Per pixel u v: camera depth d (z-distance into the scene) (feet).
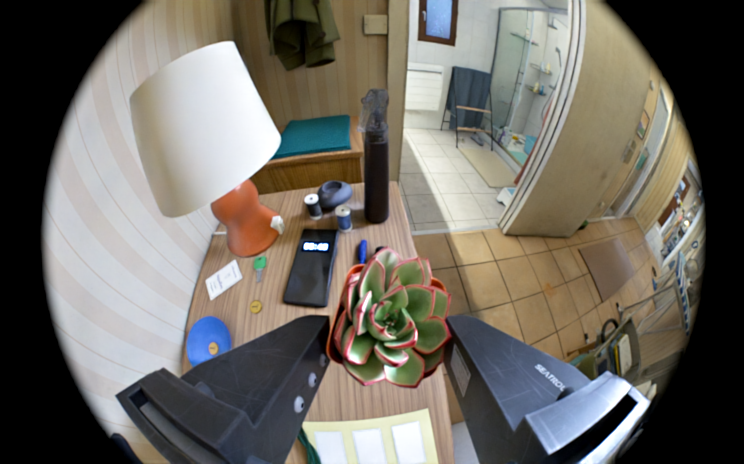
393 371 0.265
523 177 3.387
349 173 1.794
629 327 1.103
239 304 0.943
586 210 3.354
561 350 2.538
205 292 0.968
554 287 3.431
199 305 0.911
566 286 3.402
